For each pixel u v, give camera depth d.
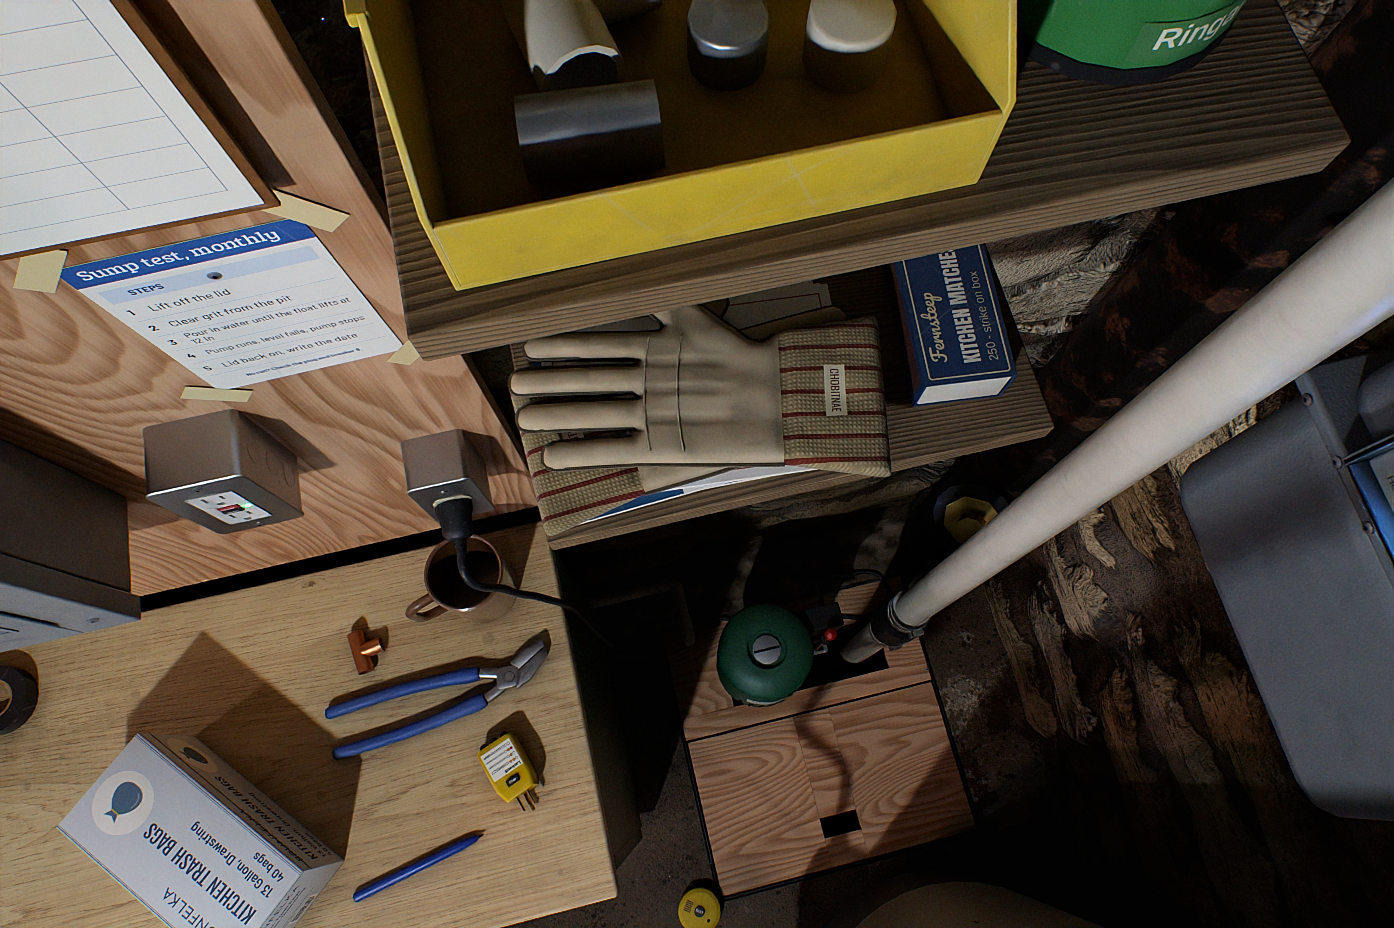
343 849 0.962
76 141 0.387
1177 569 1.187
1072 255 0.912
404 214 0.347
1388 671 0.540
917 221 0.348
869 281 0.700
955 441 0.661
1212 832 1.208
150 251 0.486
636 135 0.324
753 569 1.849
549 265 0.335
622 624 1.813
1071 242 0.886
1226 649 1.110
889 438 0.661
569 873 0.957
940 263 0.662
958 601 1.832
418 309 0.335
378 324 0.607
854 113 0.358
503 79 0.362
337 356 0.633
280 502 0.718
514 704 1.009
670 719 1.758
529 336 0.350
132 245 0.480
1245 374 0.501
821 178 0.325
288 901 0.871
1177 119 0.363
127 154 0.400
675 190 0.311
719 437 0.608
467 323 0.334
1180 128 0.362
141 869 0.856
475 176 0.348
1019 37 0.364
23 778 0.981
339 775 0.985
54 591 0.641
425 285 0.338
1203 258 0.770
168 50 0.360
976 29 0.320
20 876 0.952
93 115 0.377
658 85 0.361
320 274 0.540
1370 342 0.801
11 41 0.337
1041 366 1.250
